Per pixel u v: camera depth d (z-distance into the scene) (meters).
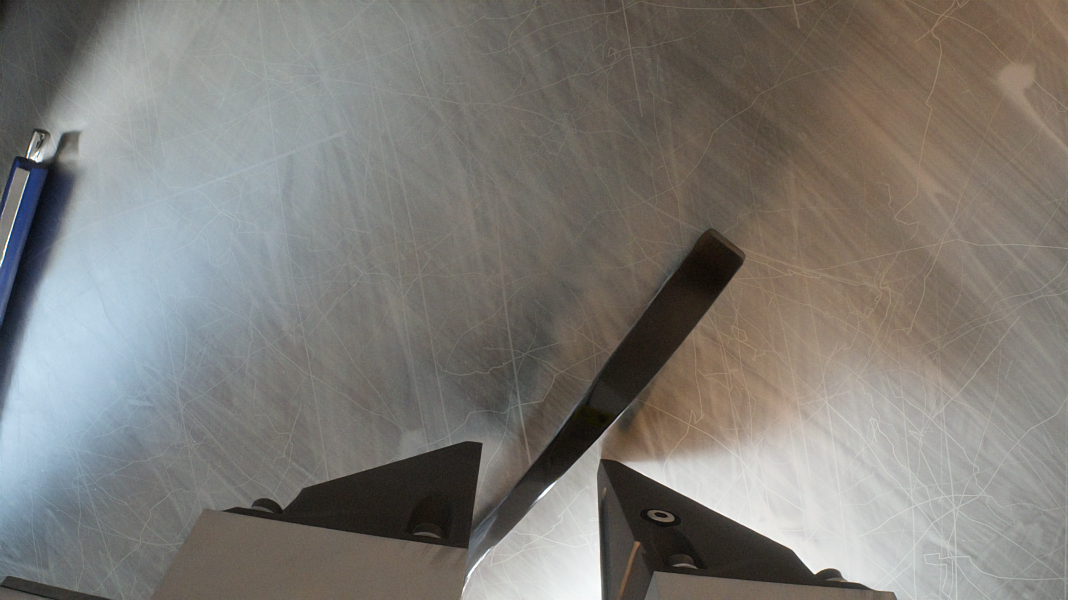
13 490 0.215
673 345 0.157
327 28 0.175
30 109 0.194
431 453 0.158
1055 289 0.154
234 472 0.198
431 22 0.171
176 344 0.195
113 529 0.209
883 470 0.167
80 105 0.191
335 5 0.174
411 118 0.175
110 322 0.198
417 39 0.172
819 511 0.171
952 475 0.164
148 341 0.197
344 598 0.095
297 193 0.183
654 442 0.176
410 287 0.181
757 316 0.167
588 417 0.158
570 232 0.172
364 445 0.189
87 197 0.194
